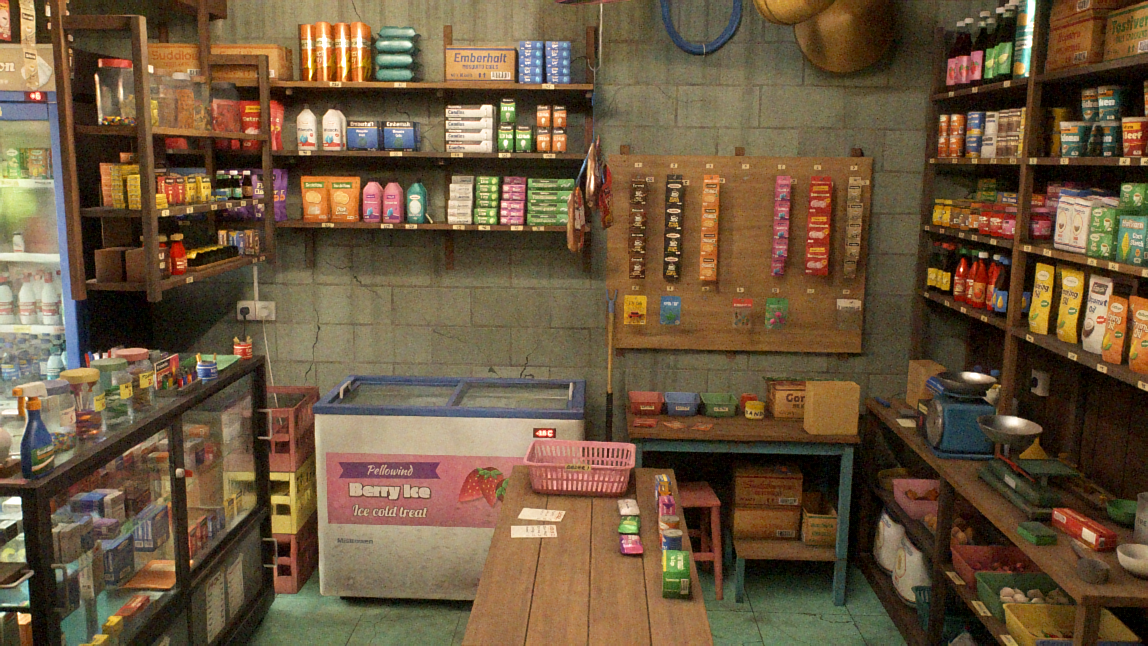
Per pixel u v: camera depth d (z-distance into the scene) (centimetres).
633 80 410.7
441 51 411.9
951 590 369.5
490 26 409.4
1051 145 316.5
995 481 304.1
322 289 431.4
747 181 412.5
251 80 393.7
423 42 411.5
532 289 427.6
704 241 409.7
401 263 427.9
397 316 431.9
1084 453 322.7
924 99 407.1
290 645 360.5
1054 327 308.4
